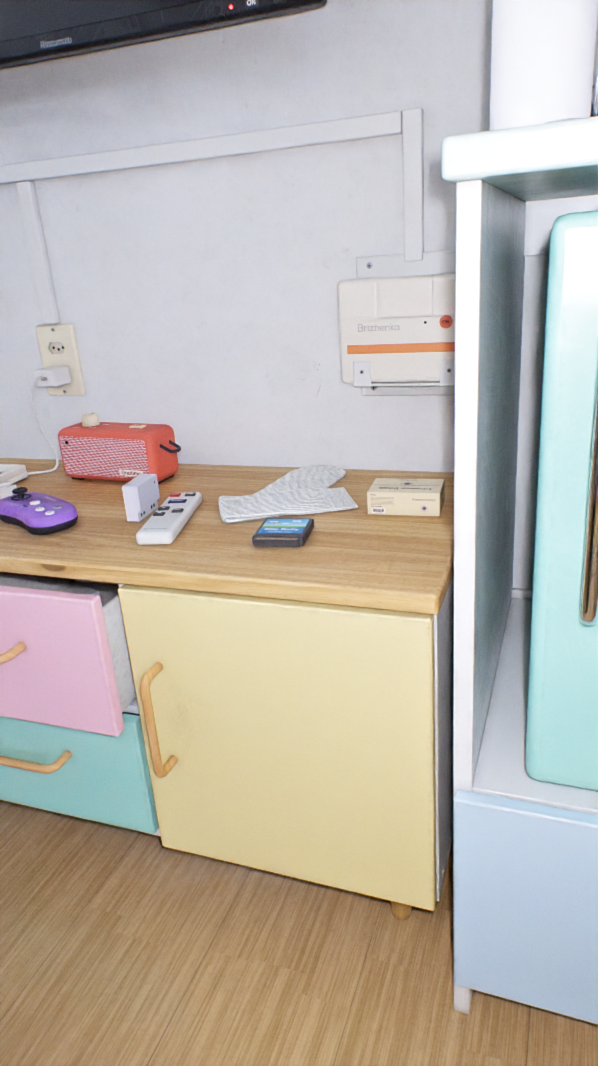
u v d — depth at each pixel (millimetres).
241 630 782
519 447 1045
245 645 787
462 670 671
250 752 840
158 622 818
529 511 1073
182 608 799
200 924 960
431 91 926
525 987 757
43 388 1292
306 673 773
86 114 1089
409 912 942
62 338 1231
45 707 880
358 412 1109
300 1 832
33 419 1324
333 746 795
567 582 607
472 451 595
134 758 910
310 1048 802
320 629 747
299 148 1003
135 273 1153
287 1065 788
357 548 817
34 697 880
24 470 1184
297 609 748
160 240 1119
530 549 1093
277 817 862
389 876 835
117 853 1085
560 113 534
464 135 501
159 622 817
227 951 920
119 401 1247
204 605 787
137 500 940
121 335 1201
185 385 1193
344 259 1035
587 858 676
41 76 1092
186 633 809
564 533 593
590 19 522
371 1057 789
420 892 827
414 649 717
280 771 835
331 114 974
